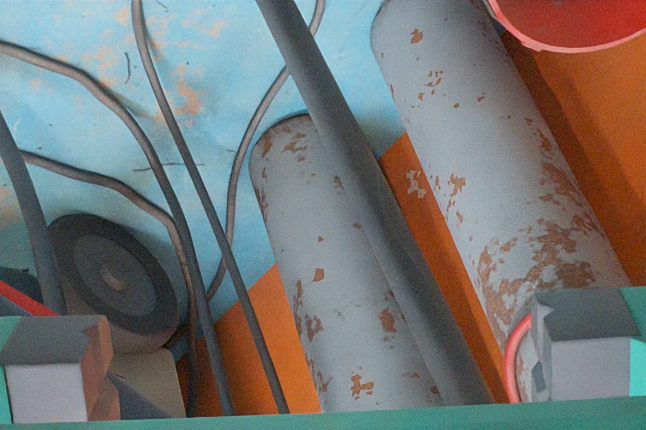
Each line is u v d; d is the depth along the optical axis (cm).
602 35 140.2
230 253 148.0
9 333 15.2
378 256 66.3
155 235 177.8
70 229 166.1
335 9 159.1
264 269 187.2
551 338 14.1
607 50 153.2
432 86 147.3
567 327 14.4
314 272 151.9
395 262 65.0
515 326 126.8
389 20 156.9
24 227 171.4
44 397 14.4
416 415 10.6
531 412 10.5
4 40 151.0
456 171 139.8
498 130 139.9
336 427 10.4
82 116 161.2
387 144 176.2
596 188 147.7
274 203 161.9
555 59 159.1
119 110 158.8
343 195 158.3
